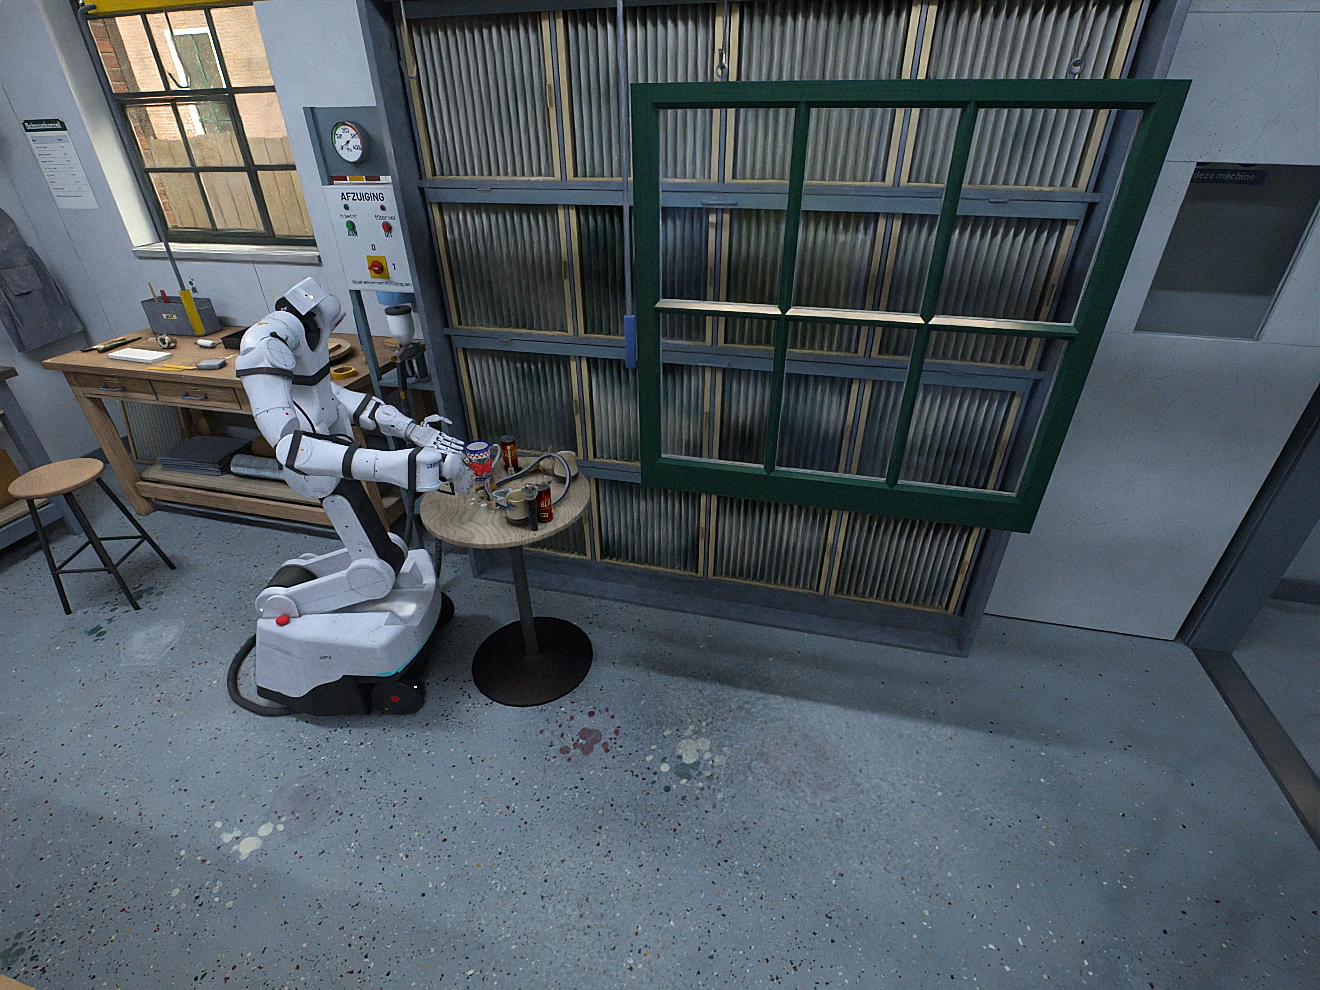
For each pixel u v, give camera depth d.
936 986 1.521
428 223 2.211
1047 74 1.594
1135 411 2.110
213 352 2.985
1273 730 2.146
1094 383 2.097
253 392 1.508
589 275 2.172
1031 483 1.513
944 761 2.067
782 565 2.588
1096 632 2.581
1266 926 1.617
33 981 1.521
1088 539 2.386
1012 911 1.666
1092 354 1.333
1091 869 1.757
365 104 2.624
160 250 3.245
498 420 2.557
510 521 1.912
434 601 2.323
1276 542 2.200
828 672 2.408
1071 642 2.533
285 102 2.701
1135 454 2.182
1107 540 2.370
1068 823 1.876
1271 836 1.826
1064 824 1.873
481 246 2.200
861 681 2.368
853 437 2.210
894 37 1.642
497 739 2.153
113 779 2.013
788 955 1.584
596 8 1.756
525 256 2.199
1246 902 1.670
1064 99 1.125
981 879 1.740
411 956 1.584
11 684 2.357
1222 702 2.260
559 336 2.280
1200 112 1.675
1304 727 2.158
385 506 3.050
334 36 2.513
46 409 3.568
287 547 3.132
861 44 1.662
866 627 2.591
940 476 2.239
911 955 1.580
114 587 2.863
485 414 2.562
